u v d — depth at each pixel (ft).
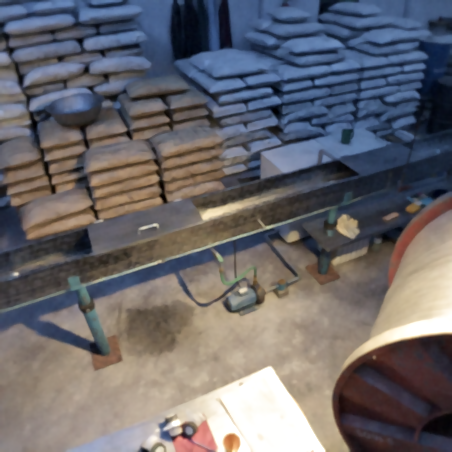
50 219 11.610
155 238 7.434
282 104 15.595
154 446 4.789
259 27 16.749
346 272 11.357
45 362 9.255
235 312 10.329
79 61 13.427
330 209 9.902
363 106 17.072
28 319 10.381
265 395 5.448
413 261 6.382
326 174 9.760
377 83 16.711
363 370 5.300
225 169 16.006
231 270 11.646
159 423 5.217
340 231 10.467
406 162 9.396
